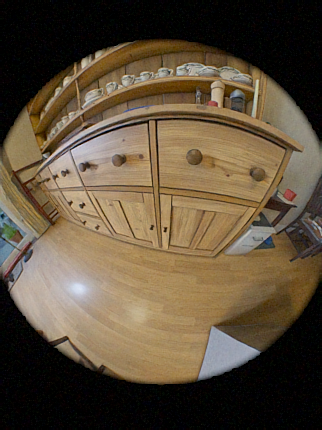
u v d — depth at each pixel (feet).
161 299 1.630
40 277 1.269
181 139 0.762
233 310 1.130
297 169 0.945
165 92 0.994
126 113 0.578
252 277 1.617
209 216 1.357
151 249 2.741
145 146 0.884
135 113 0.576
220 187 1.003
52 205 3.186
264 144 0.484
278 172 0.569
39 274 1.325
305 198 1.163
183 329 1.034
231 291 1.520
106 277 1.967
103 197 1.621
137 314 1.322
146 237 2.338
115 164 0.947
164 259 2.478
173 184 1.148
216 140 0.672
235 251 2.137
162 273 2.159
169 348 0.702
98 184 1.418
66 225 3.447
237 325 0.808
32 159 1.694
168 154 0.904
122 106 1.300
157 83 0.693
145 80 0.642
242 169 0.766
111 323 1.055
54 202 2.871
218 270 2.054
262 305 0.915
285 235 2.314
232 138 0.600
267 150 0.504
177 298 1.632
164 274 2.136
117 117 0.608
